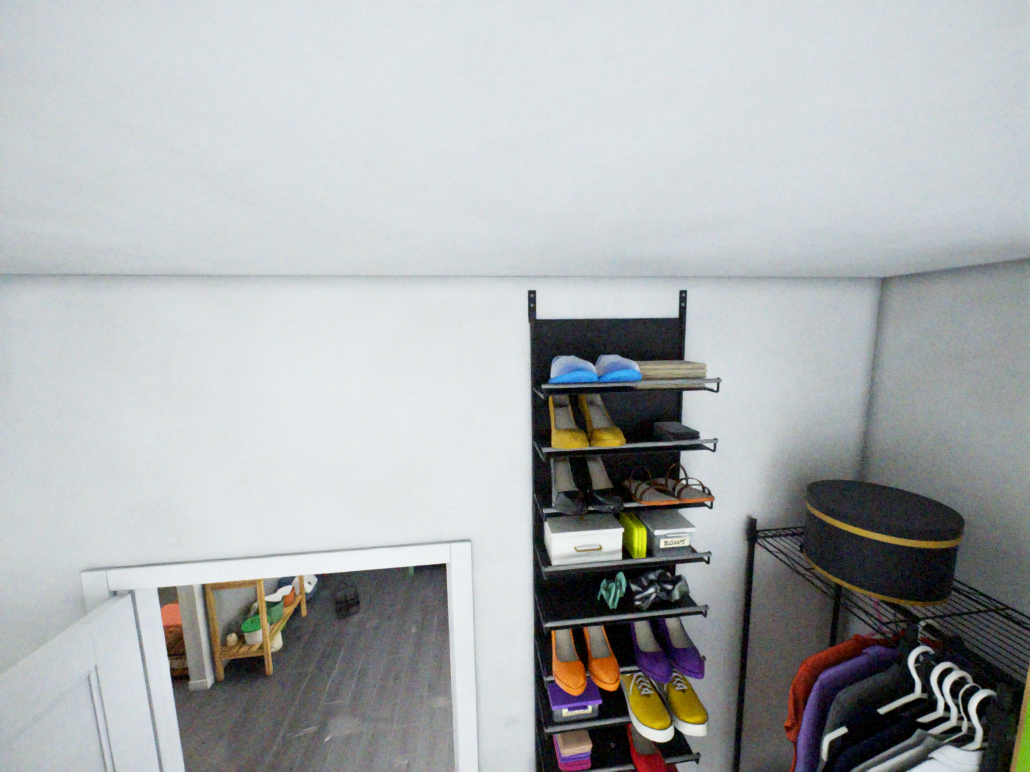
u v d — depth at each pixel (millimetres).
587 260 866
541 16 194
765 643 1385
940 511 983
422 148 330
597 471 1100
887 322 1240
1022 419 940
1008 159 369
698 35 208
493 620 1241
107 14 189
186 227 559
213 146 322
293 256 776
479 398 1142
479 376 1133
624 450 1040
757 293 1207
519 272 1027
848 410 1302
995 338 985
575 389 1047
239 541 1110
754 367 1238
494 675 1267
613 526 1094
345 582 4346
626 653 1176
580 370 882
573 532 1066
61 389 1003
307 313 1053
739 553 1322
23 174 371
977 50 222
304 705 2910
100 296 987
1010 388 960
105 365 1009
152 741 1132
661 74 239
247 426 1072
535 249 743
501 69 232
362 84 244
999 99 270
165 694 1241
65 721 919
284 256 775
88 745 968
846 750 756
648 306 1169
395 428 1123
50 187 404
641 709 1082
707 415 1240
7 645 1069
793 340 1243
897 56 226
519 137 314
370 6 186
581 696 1146
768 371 1246
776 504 1315
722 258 865
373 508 1145
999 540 989
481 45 213
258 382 1060
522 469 1187
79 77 234
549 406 1110
